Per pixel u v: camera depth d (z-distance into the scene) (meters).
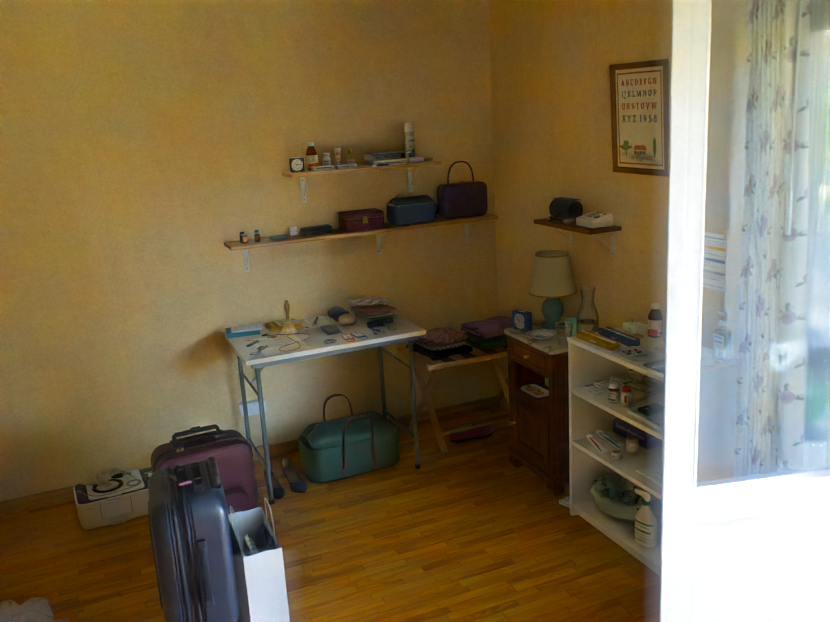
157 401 3.940
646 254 3.331
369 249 4.222
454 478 3.876
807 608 2.550
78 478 3.863
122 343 3.819
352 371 4.324
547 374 3.530
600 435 3.368
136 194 3.710
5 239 3.532
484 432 4.311
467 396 4.645
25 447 3.739
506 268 4.445
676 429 2.296
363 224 4.002
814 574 2.527
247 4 3.736
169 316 3.881
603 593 2.920
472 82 4.263
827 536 2.502
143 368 3.881
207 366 4.004
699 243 2.188
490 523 3.446
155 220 3.766
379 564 3.186
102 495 3.580
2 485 3.733
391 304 4.336
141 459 3.966
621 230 3.461
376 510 3.613
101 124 3.592
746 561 2.473
